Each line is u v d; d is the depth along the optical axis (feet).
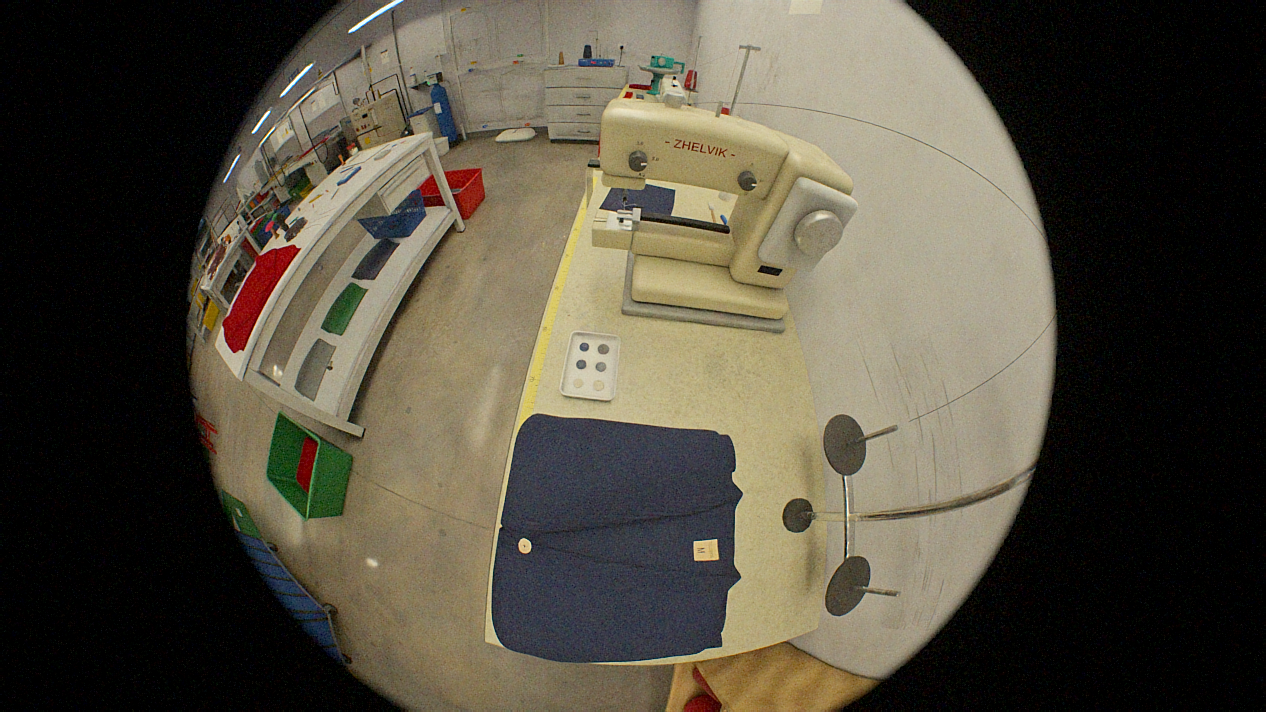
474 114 8.410
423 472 3.009
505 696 1.243
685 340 1.606
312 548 1.688
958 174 0.405
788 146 0.935
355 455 2.890
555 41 6.095
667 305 1.646
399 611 1.732
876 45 0.493
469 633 1.853
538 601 0.691
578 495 0.938
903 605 0.308
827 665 0.389
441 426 3.404
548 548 0.827
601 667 1.810
